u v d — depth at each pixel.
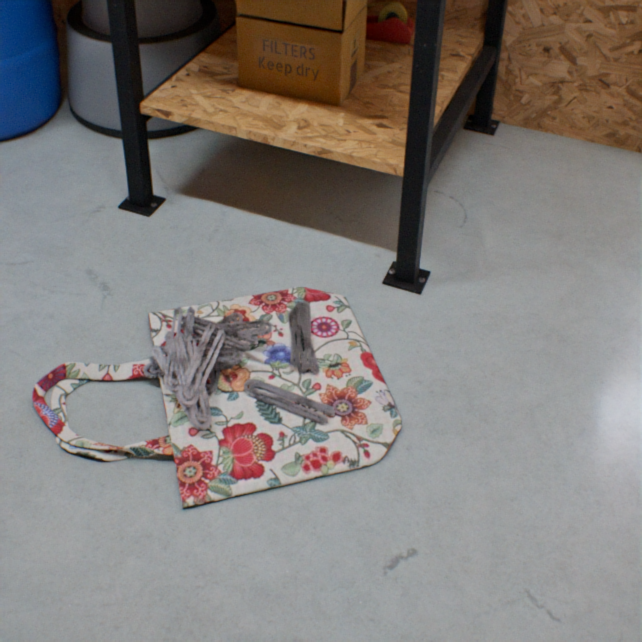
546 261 1.681
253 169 1.931
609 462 1.288
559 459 1.291
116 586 1.110
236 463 1.248
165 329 1.462
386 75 1.803
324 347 1.446
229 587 1.112
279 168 1.936
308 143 1.570
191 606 1.090
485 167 1.958
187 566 1.135
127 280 1.608
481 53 1.950
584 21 1.931
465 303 1.575
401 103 1.704
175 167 1.931
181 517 1.196
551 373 1.435
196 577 1.123
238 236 1.726
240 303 1.533
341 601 1.100
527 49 2.013
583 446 1.312
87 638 1.054
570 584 1.126
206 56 1.860
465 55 1.892
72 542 1.161
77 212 1.782
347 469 1.259
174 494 1.226
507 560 1.152
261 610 1.088
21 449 1.285
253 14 1.653
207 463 1.247
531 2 1.957
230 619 1.078
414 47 1.373
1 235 1.712
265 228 1.750
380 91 1.744
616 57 1.941
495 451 1.301
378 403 1.348
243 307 1.524
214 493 1.212
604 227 1.778
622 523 1.203
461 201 1.844
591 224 1.785
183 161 1.952
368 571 1.135
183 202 1.819
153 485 1.238
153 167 1.929
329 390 1.368
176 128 2.032
